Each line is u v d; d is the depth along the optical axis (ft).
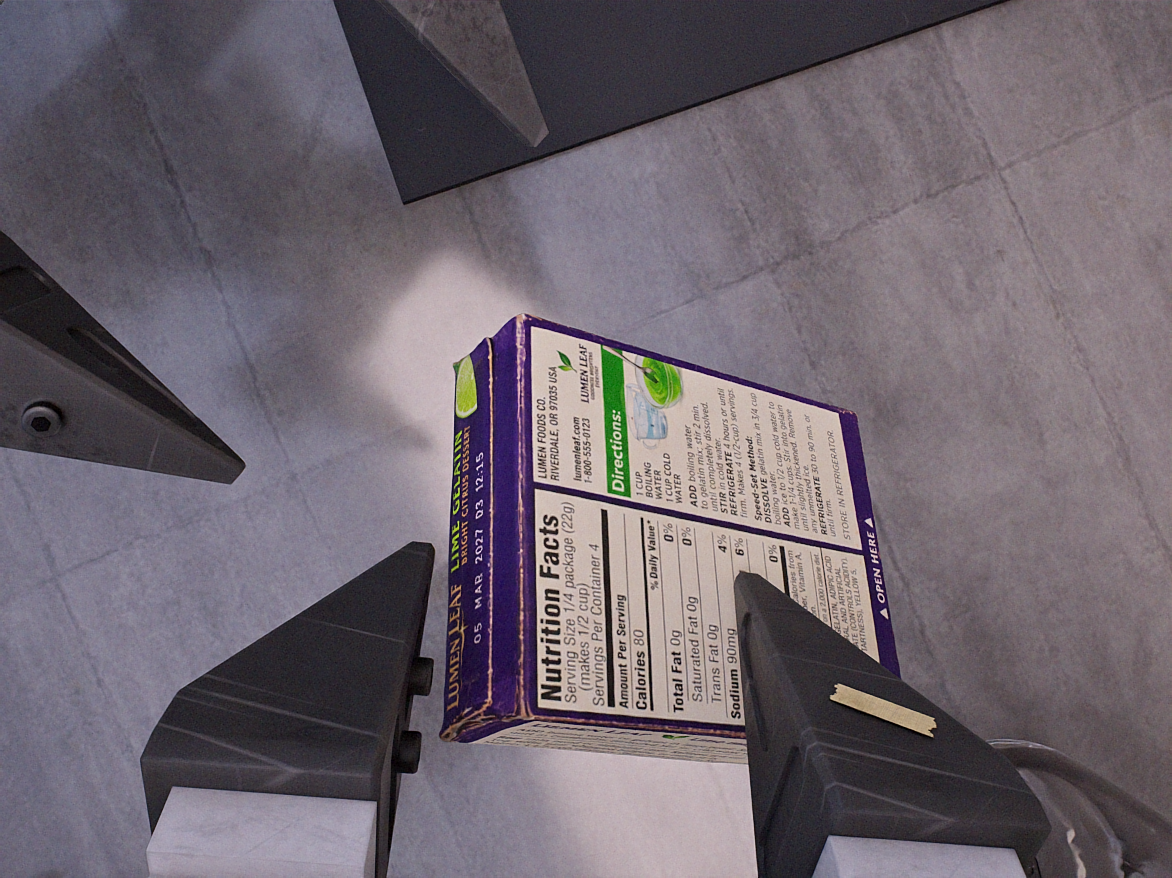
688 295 1.011
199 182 1.006
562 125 0.998
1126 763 1.009
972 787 0.392
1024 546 1.011
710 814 1.003
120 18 1.007
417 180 0.995
